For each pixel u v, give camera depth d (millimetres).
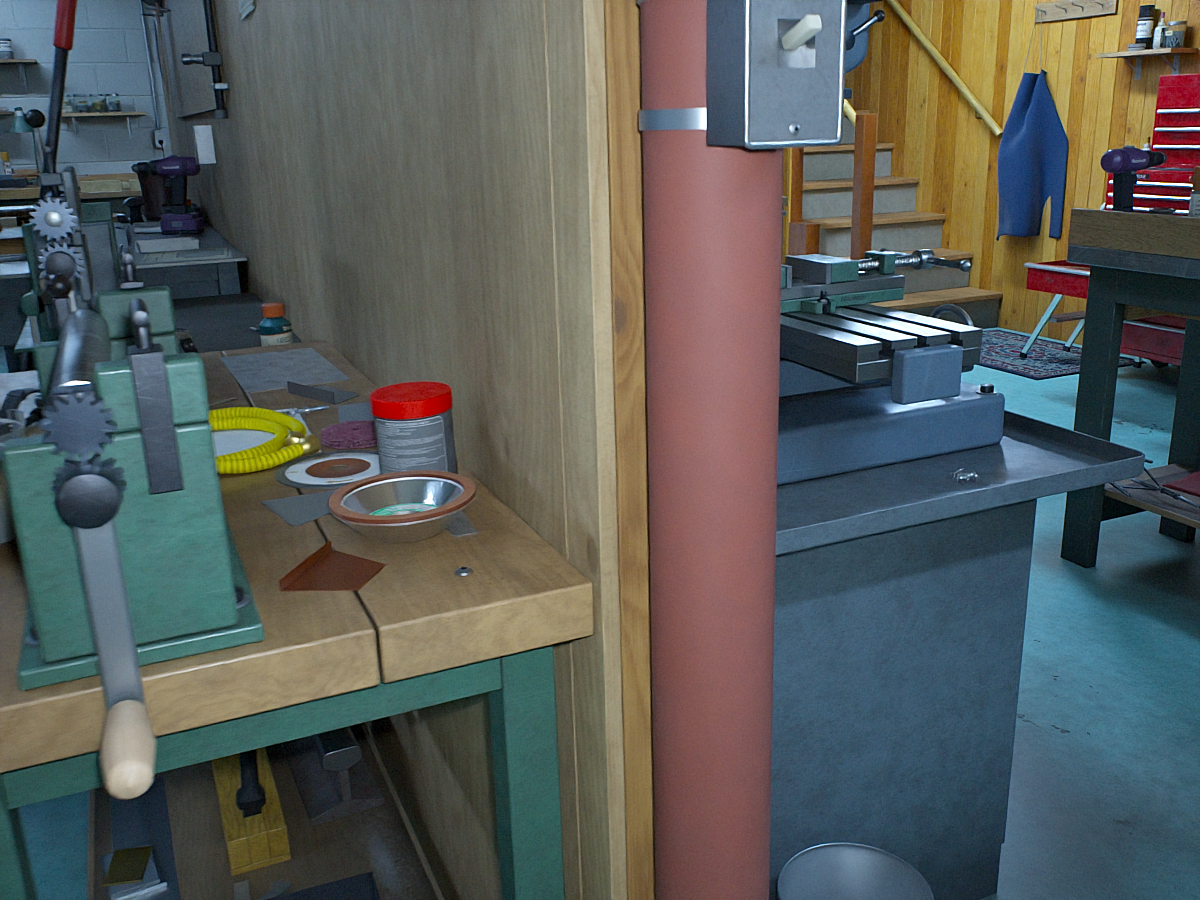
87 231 1692
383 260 1318
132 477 672
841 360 1286
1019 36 5627
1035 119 5503
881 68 6644
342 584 819
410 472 976
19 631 759
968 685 1540
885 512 1237
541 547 882
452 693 832
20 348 1934
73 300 1310
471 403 1055
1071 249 2719
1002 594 1521
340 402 1364
